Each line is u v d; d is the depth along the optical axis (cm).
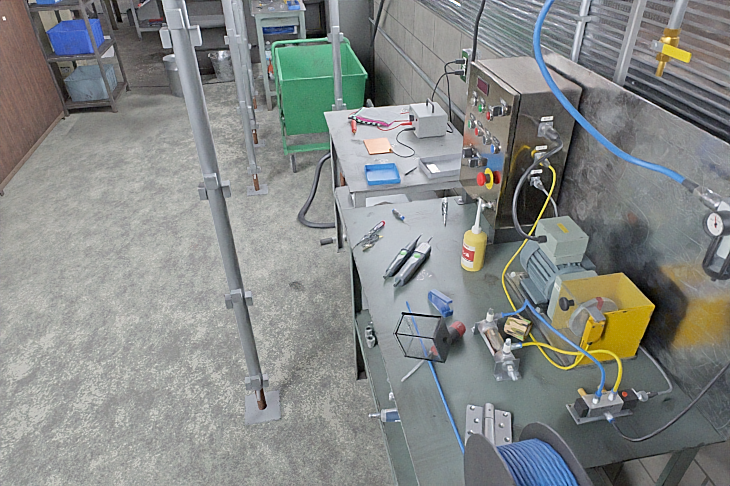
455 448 99.4
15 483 182.6
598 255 133.5
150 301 262.5
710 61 103.4
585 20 139.5
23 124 398.2
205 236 310.9
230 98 517.5
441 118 217.4
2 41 382.4
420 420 104.8
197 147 138.2
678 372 109.8
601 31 136.0
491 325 120.0
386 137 223.9
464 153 160.3
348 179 192.4
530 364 116.4
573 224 125.9
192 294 266.3
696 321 103.0
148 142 430.5
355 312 198.1
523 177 121.6
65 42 458.0
